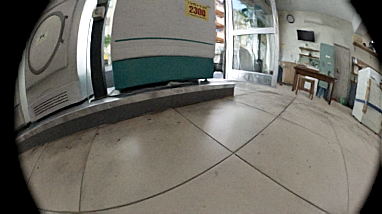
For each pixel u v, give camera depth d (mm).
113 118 400
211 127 389
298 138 293
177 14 503
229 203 142
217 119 448
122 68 466
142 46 483
